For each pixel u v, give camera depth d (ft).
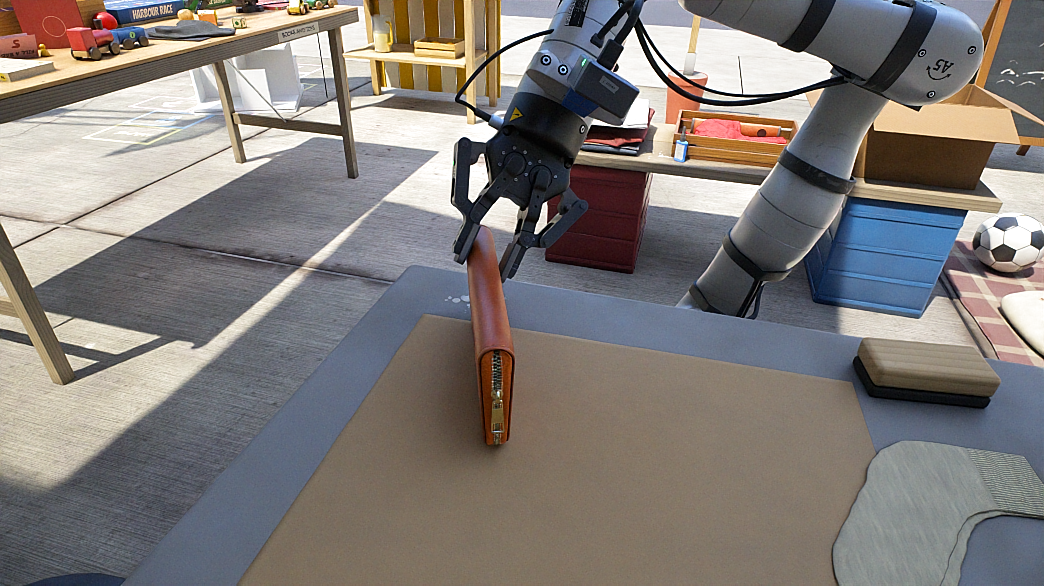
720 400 1.736
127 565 3.874
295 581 1.244
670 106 11.624
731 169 6.206
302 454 1.533
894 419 1.688
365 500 1.417
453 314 2.079
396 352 1.890
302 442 1.568
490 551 1.309
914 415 1.703
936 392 1.730
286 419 1.637
